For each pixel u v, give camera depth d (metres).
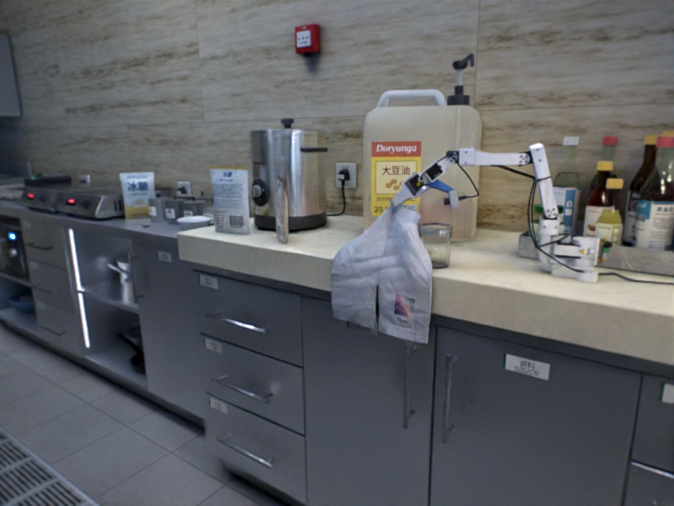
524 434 0.962
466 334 0.992
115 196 2.076
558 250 0.955
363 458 1.232
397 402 1.132
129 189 2.052
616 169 1.228
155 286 1.850
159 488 1.624
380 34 1.531
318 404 1.288
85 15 2.451
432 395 1.073
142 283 1.900
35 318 2.854
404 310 1.025
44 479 1.670
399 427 1.143
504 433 0.987
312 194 1.434
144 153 2.396
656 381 0.805
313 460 1.345
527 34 1.285
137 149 2.424
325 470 1.325
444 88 1.446
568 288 0.883
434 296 0.989
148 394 2.170
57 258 2.294
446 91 1.444
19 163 3.200
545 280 0.934
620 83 1.186
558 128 1.287
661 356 0.771
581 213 1.296
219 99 2.012
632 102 1.180
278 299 1.296
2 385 2.323
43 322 2.545
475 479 1.050
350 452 1.255
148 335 1.953
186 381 1.858
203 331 1.525
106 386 2.300
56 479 1.669
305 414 1.326
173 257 1.742
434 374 1.066
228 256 1.342
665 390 0.800
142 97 2.314
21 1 2.795
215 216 1.439
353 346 1.176
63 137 2.831
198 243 1.409
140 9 2.190
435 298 0.989
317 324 1.231
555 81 1.268
